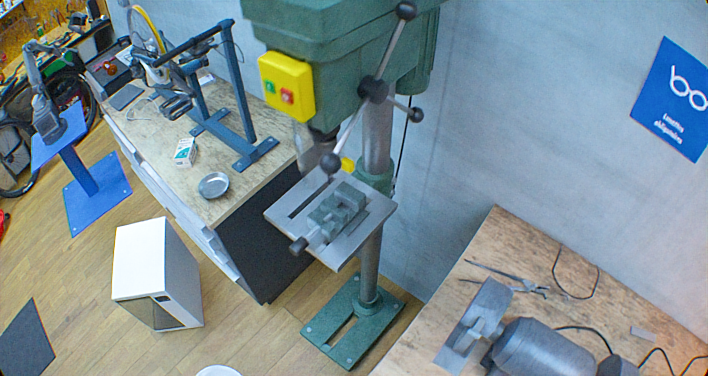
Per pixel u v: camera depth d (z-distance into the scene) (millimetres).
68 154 1820
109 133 2598
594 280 797
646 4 385
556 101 661
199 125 1351
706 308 557
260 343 1572
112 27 2481
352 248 780
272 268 1524
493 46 686
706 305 554
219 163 1225
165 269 1328
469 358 702
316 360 1525
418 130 1009
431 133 983
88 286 1694
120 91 1580
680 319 654
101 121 2723
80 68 2900
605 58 519
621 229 707
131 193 2151
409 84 768
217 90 1517
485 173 938
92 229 1964
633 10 414
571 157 715
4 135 1916
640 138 552
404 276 1659
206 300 1705
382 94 565
